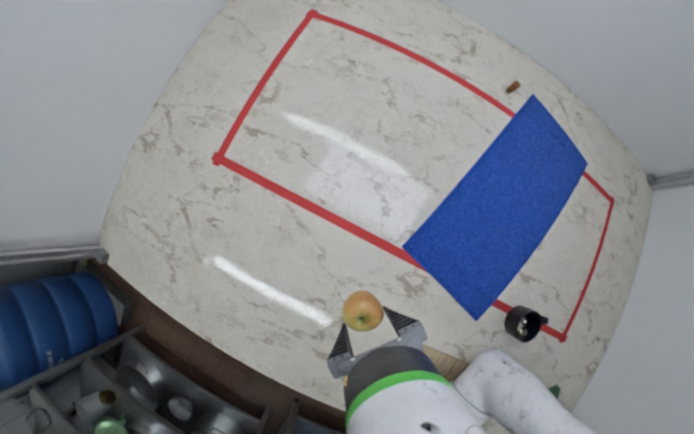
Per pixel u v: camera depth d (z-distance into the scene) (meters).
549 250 0.724
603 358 0.708
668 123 0.463
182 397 1.358
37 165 0.392
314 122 0.730
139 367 1.278
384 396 0.185
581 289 0.721
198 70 0.734
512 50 0.737
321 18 0.737
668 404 0.309
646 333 0.554
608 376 0.636
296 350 0.718
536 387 0.392
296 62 0.734
